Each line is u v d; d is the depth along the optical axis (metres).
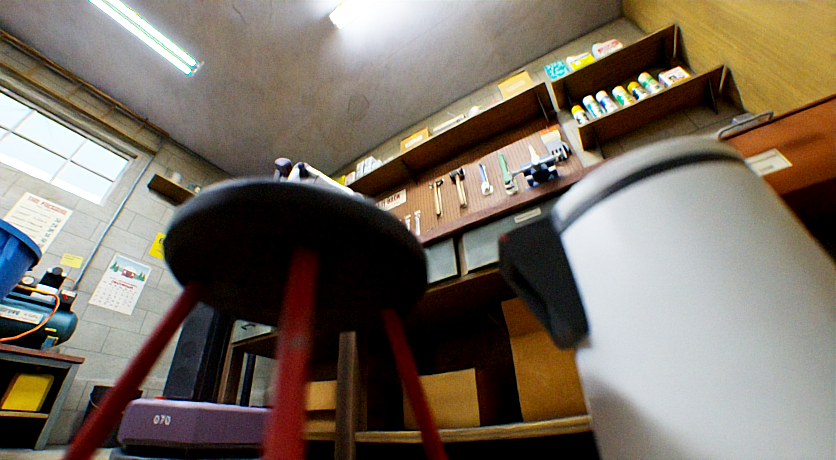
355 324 0.453
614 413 0.229
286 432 0.145
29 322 1.347
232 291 0.340
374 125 2.890
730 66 1.197
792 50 0.865
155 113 2.490
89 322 1.800
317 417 1.376
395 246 0.290
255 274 0.304
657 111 1.460
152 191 2.463
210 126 2.697
